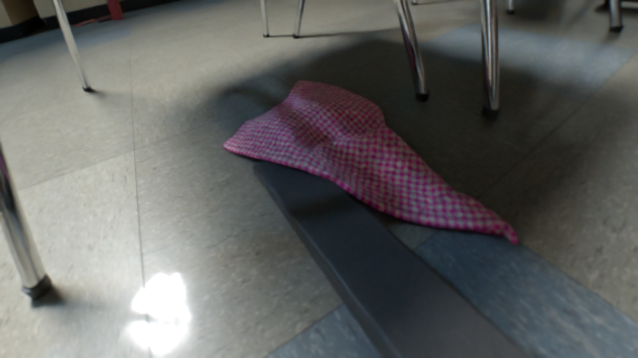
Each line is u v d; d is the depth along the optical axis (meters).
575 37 0.512
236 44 0.822
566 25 0.577
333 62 0.591
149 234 0.263
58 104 0.605
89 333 0.186
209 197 0.299
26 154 0.428
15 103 0.651
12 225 0.202
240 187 0.306
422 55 0.552
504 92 0.385
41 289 0.212
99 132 0.463
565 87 0.367
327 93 0.408
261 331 0.176
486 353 0.120
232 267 0.222
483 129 0.322
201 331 0.181
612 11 0.496
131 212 0.292
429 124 0.351
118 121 0.491
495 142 0.299
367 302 0.154
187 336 0.179
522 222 0.210
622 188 0.215
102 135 0.453
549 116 0.320
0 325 0.195
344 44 0.683
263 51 0.727
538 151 0.274
